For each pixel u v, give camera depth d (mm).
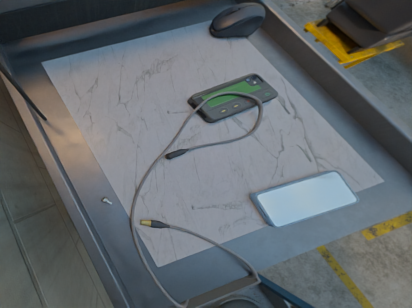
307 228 188
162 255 178
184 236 183
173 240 181
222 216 188
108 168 200
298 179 195
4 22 206
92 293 354
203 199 193
